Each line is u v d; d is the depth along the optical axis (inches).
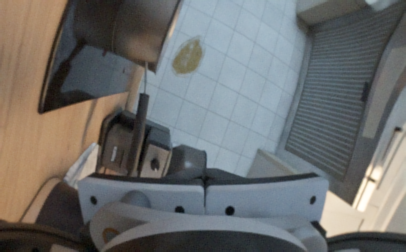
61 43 4.96
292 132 29.50
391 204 25.22
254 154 31.70
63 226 5.59
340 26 21.61
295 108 30.23
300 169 25.13
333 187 17.94
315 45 27.72
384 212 25.51
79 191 2.08
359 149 15.56
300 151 26.31
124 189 2.05
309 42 29.52
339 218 23.66
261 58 29.36
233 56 28.48
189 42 26.97
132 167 10.85
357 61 17.89
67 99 6.99
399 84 13.46
